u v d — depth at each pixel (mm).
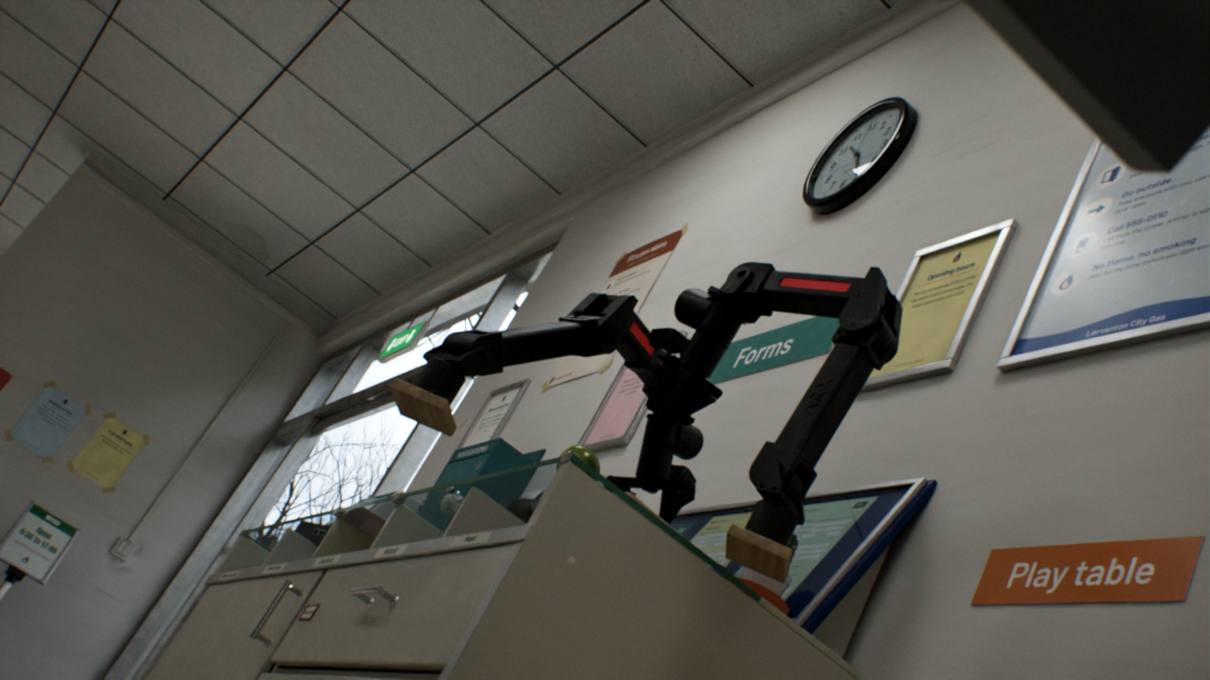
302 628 2290
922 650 1963
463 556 1920
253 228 6713
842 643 2075
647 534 1872
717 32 4036
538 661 1757
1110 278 2165
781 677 1945
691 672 1871
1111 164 2371
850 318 1985
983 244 2531
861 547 2100
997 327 2333
